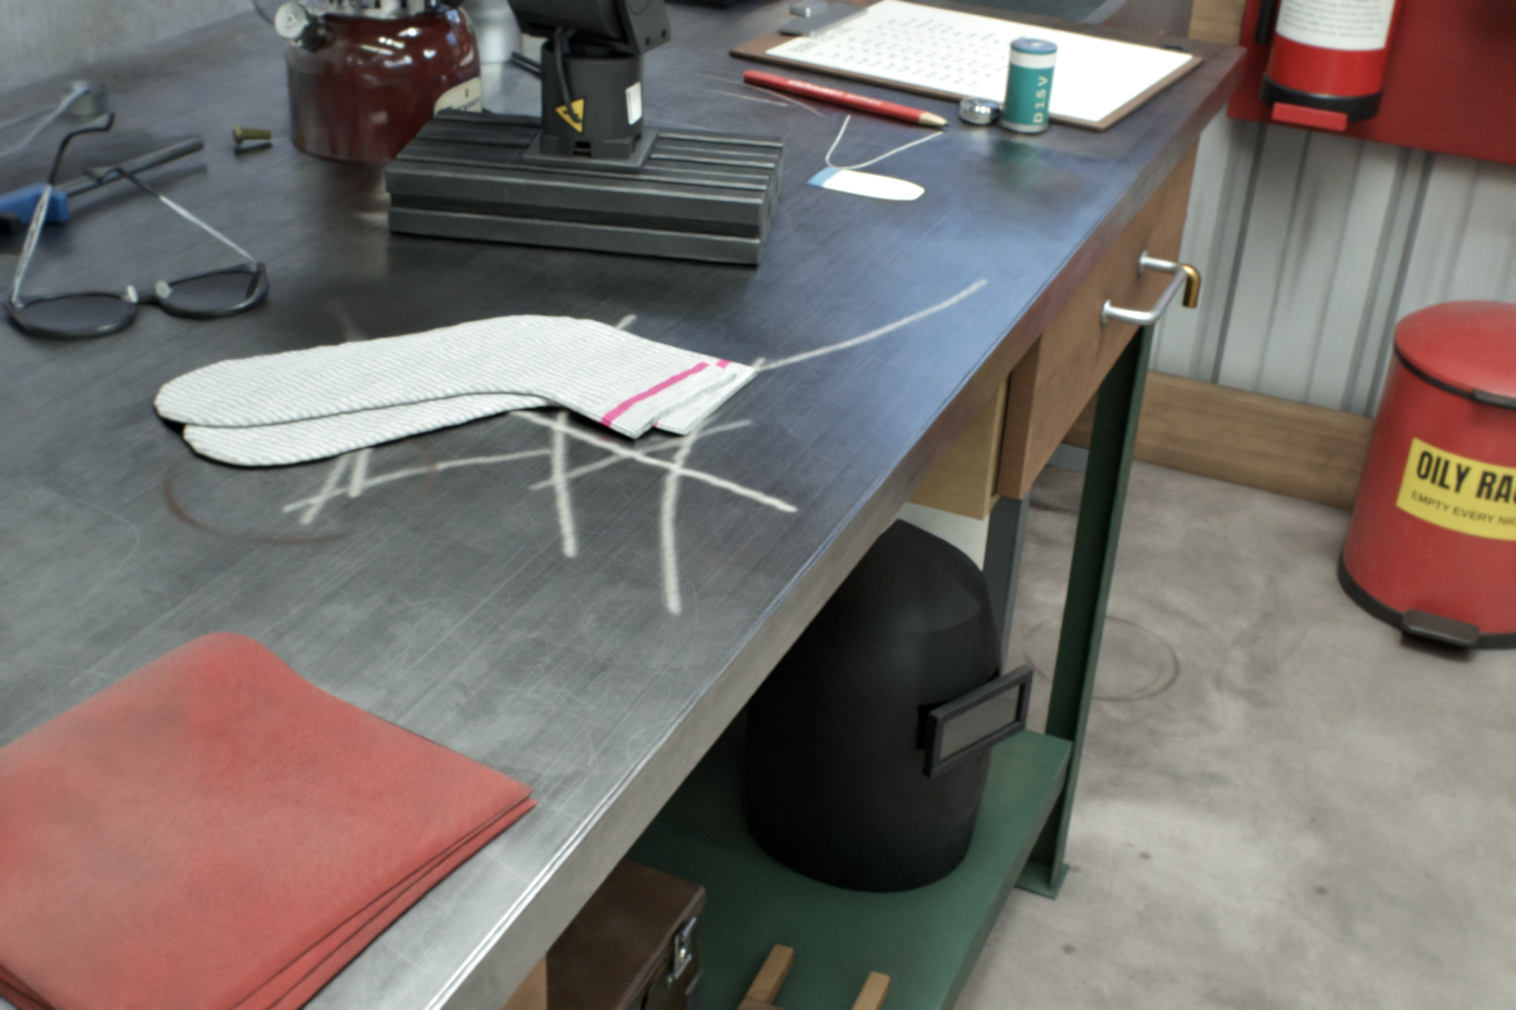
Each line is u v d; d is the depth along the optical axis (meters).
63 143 0.920
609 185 1.045
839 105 1.338
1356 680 2.315
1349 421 2.652
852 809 1.574
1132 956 1.858
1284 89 2.304
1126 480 1.714
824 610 1.526
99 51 1.351
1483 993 1.835
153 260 1.023
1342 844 2.029
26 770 0.599
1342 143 2.513
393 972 0.550
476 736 0.654
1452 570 2.348
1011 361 1.016
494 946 0.565
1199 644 2.371
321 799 0.609
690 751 0.686
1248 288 2.660
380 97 1.153
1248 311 2.675
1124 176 1.227
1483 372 2.239
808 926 1.586
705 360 0.930
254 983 0.533
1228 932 1.896
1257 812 2.072
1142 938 1.882
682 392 0.887
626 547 0.774
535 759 0.644
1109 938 1.880
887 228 1.120
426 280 1.016
